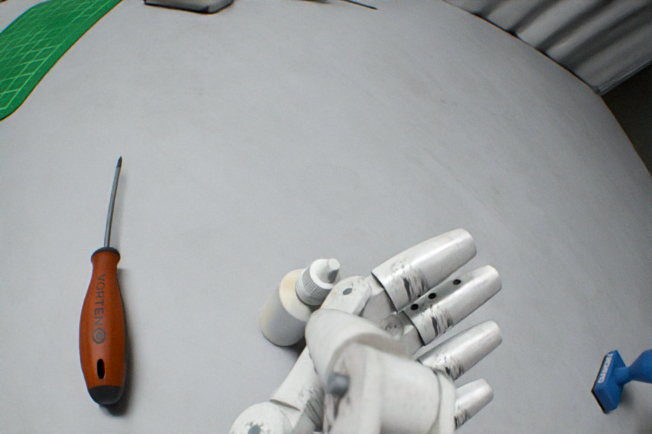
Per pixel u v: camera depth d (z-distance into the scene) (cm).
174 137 22.0
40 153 16.0
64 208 17.0
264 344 22.0
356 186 28.6
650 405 43.4
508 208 37.7
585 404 35.4
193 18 25.4
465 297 13.1
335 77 31.5
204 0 24.2
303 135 27.5
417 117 35.3
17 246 14.8
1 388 13.1
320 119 28.9
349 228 27.1
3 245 14.1
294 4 33.2
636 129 127.9
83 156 18.1
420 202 31.4
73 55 17.5
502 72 52.3
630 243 54.5
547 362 33.8
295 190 25.8
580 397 35.2
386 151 31.4
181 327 19.8
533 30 68.0
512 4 59.2
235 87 25.6
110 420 16.6
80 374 16.2
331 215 26.7
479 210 35.1
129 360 17.9
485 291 13.3
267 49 28.6
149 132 21.1
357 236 27.3
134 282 18.9
